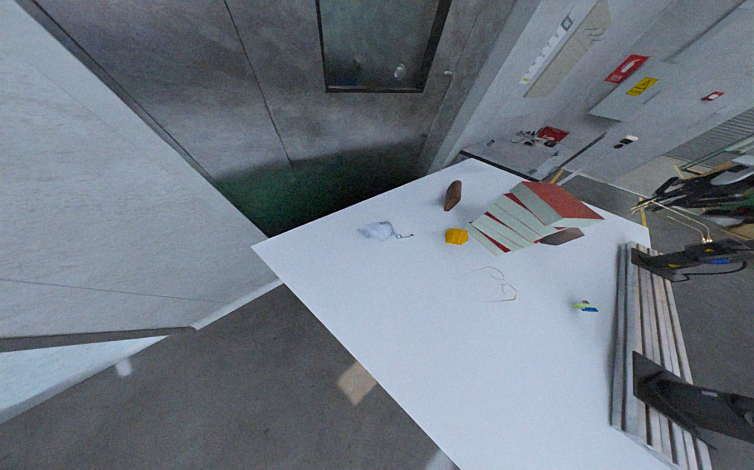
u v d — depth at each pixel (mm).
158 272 544
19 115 232
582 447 321
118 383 746
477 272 557
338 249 543
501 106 1215
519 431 323
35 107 234
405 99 736
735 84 1978
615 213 2424
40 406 679
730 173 340
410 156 1135
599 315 513
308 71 457
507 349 416
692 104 2203
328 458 690
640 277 594
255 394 780
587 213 417
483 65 875
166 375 782
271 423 730
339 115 607
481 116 1137
